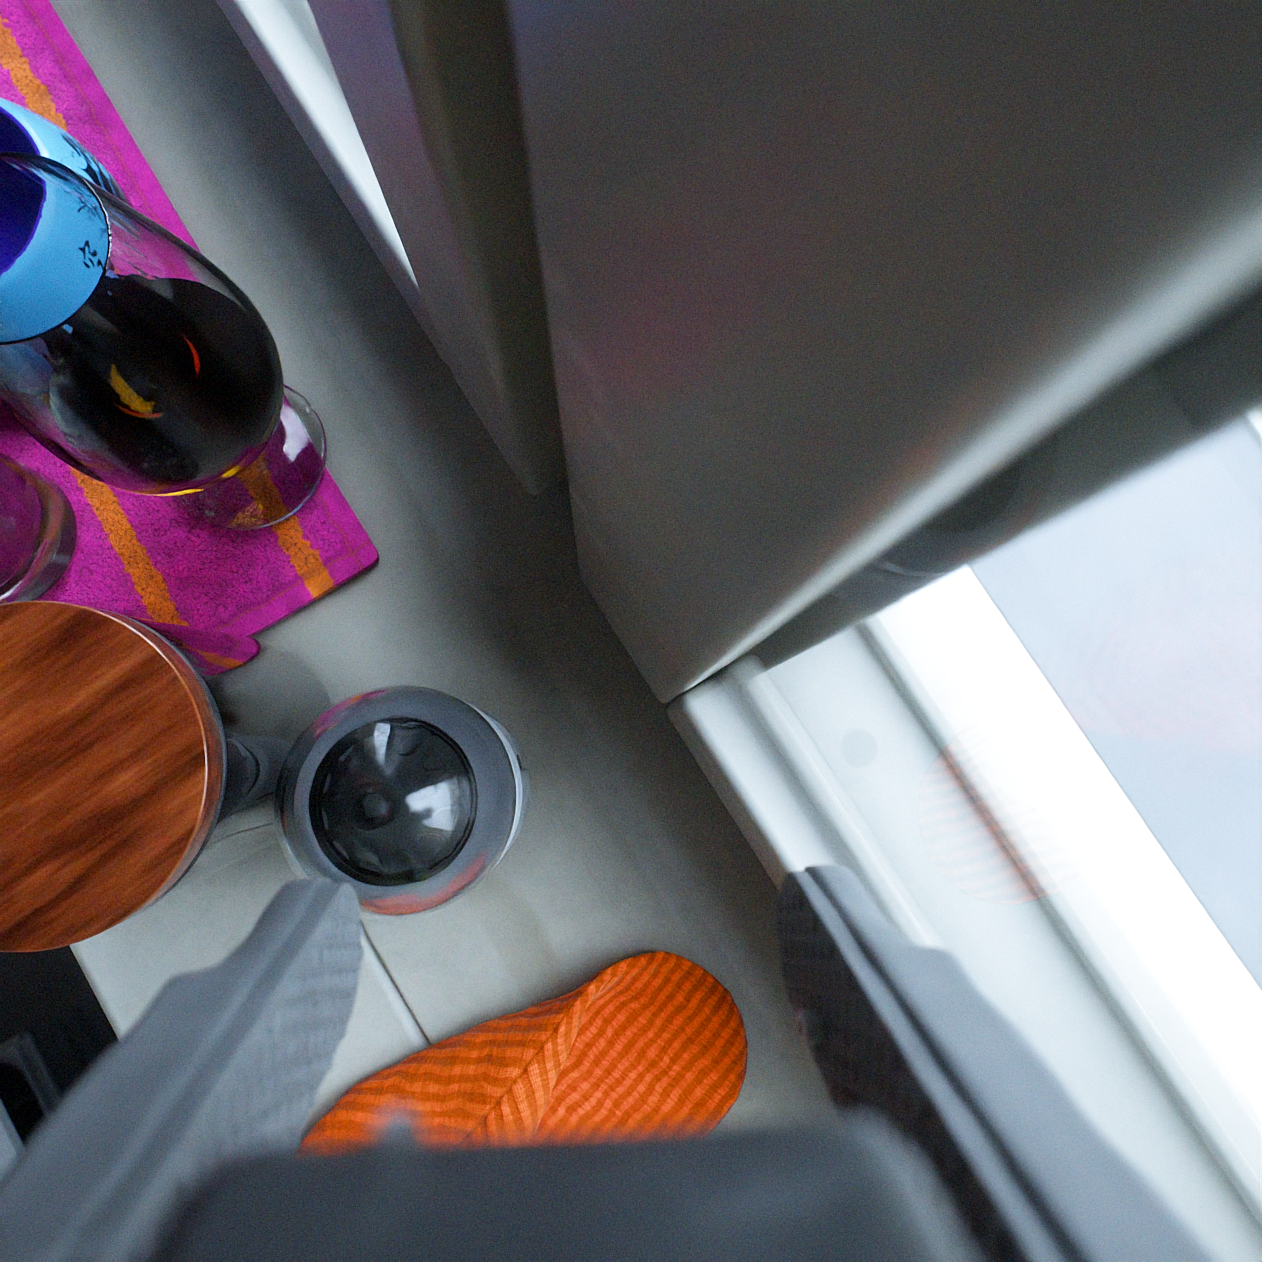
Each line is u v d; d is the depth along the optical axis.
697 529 0.118
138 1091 0.090
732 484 0.093
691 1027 0.334
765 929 0.345
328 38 0.163
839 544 0.078
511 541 0.365
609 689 0.357
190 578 0.354
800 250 0.054
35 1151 0.082
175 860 0.218
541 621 0.360
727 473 0.092
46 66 0.385
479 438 0.371
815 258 0.053
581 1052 0.331
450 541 0.364
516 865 0.346
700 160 0.059
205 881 0.341
